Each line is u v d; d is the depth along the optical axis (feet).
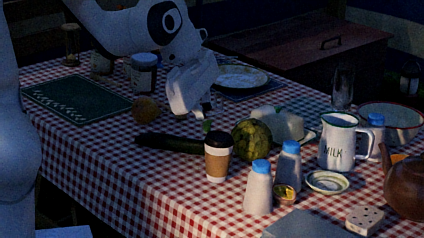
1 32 4.249
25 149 4.222
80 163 6.248
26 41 9.056
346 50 11.684
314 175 5.722
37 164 4.296
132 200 5.777
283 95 7.274
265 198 5.255
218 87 7.387
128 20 5.125
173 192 5.558
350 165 5.868
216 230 5.129
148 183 5.673
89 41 11.274
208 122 6.647
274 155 6.126
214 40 11.984
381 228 5.165
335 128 5.783
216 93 6.924
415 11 13.648
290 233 4.960
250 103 7.083
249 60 11.388
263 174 5.220
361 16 14.463
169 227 5.488
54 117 6.721
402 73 13.080
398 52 14.093
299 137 6.336
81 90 7.257
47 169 6.636
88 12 5.084
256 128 5.882
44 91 7.218
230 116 6.807
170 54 5.384
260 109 6.467
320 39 12.122
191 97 5.366
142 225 5.710
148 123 6.641
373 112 6.648
